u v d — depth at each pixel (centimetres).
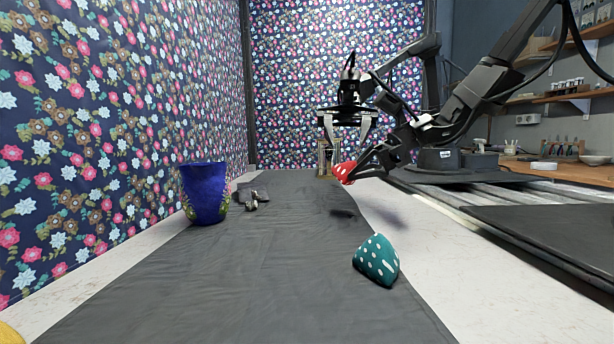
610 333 18.5
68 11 30.8
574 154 128.9
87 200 32.7
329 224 43.3
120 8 39.5
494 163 76.0
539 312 20.9
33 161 26.4
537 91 148.4
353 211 50.3
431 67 73.7
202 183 41.9
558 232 29.0
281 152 123.2
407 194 63.4
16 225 24.7
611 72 112.3
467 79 37.7
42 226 27.1
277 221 45.8
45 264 27.3
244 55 113.6
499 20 175.7
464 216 43.8
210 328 20.2
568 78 130.7
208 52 74.7
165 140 50.9
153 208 46.4
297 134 121.6
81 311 22.8
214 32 80.1
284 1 113.2
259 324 20.5
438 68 72.5
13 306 24.0
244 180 93.7
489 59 34.4
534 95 143.3
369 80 64.3
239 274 28.2
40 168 27.1
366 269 26.6
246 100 116.4
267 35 115.7
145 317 21.4
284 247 34.8
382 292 24.1
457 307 21.8
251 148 120.5
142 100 44.2
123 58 39.9
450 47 234.3
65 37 30.3
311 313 21.6
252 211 52.7
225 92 89.2
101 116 35.3
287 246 35.1
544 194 56.4
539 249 29.6
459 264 28.9
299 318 21.0
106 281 27.8
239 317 21.4
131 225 40.6
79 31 32.2
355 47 114.7
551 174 95.4
